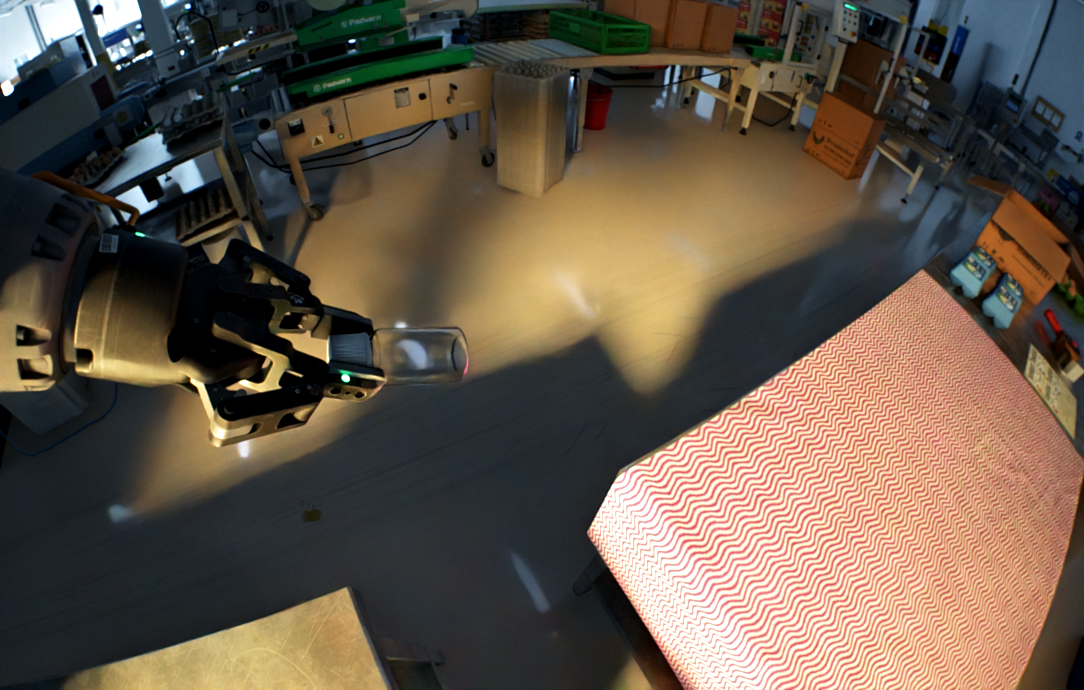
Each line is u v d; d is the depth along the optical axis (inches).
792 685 14.29
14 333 4.39
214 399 7.22
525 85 74.06
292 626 15.58
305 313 10.07
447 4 72.35
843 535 18.42
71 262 5.15
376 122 80.80
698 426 23.09
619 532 23.76
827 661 14.70
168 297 6.47
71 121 73.46
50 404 56.42
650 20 91.31
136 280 6.06
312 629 15.56
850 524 18.72
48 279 4.69
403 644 26.41
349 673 14.54
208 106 55.96
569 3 115.45
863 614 15.70
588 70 90.09
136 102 82.80
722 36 97.57
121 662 13.53
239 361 7.84
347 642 15.31
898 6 86.82
